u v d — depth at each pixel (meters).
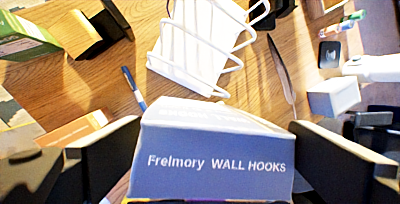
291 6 0.311
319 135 0.055
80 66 0.305
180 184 0.057
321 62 0.494
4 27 0.199
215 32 0.365
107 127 0.060
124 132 0.064
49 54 0.290
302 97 0.496
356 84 0.460
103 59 0.316
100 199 0.051
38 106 0.293
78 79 0.307
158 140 0.054
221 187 0.060
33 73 0.286
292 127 0.072
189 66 0.354
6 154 0.356
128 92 0.337
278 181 0.065
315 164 0.057
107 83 0.323
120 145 0.061
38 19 0.281
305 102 0.502
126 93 0.336
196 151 0.057
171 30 0.334
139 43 0.333
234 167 0.060
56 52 0.292
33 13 0.278
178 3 0.332
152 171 0.054
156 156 0.054
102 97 0.323
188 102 0.115
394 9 1.746
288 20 0.447
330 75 0.523
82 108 0.314
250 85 0.431
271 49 0.440
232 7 0.372
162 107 0.079
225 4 0.366
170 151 0.055
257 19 0.292
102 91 0.321
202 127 0.056
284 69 0.459
